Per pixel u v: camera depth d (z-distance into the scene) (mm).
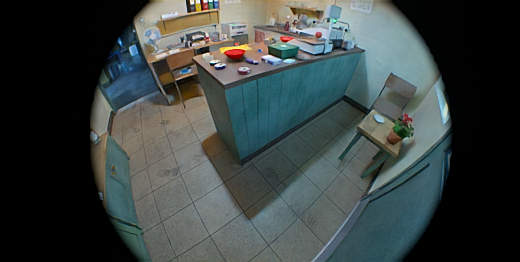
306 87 1276
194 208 1071
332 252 756
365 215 856
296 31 1852
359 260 480
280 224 1040
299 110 1473
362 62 1727
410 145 915
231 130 1031
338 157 1495
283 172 1351
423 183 478
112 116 1734
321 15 1786
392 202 651
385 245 417
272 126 1313
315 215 1092
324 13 1733
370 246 505
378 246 453
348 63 1563
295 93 1219
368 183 1289
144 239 824
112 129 1590
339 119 1933
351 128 1822
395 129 864
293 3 1989
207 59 910
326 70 1321
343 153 1391
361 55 1686
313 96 1486
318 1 1677
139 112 1860
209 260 824
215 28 2118
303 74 1118
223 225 1007
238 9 2166
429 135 657
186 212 1040
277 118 1285
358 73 1855
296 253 898
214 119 1398
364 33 1490
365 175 1273
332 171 1377
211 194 1167
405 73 1337
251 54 1020
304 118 1692
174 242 868
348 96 2169
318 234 990
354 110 2112
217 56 981
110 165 852
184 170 1297
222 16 2093
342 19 1598
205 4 1604
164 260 757
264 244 936
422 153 627
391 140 953
